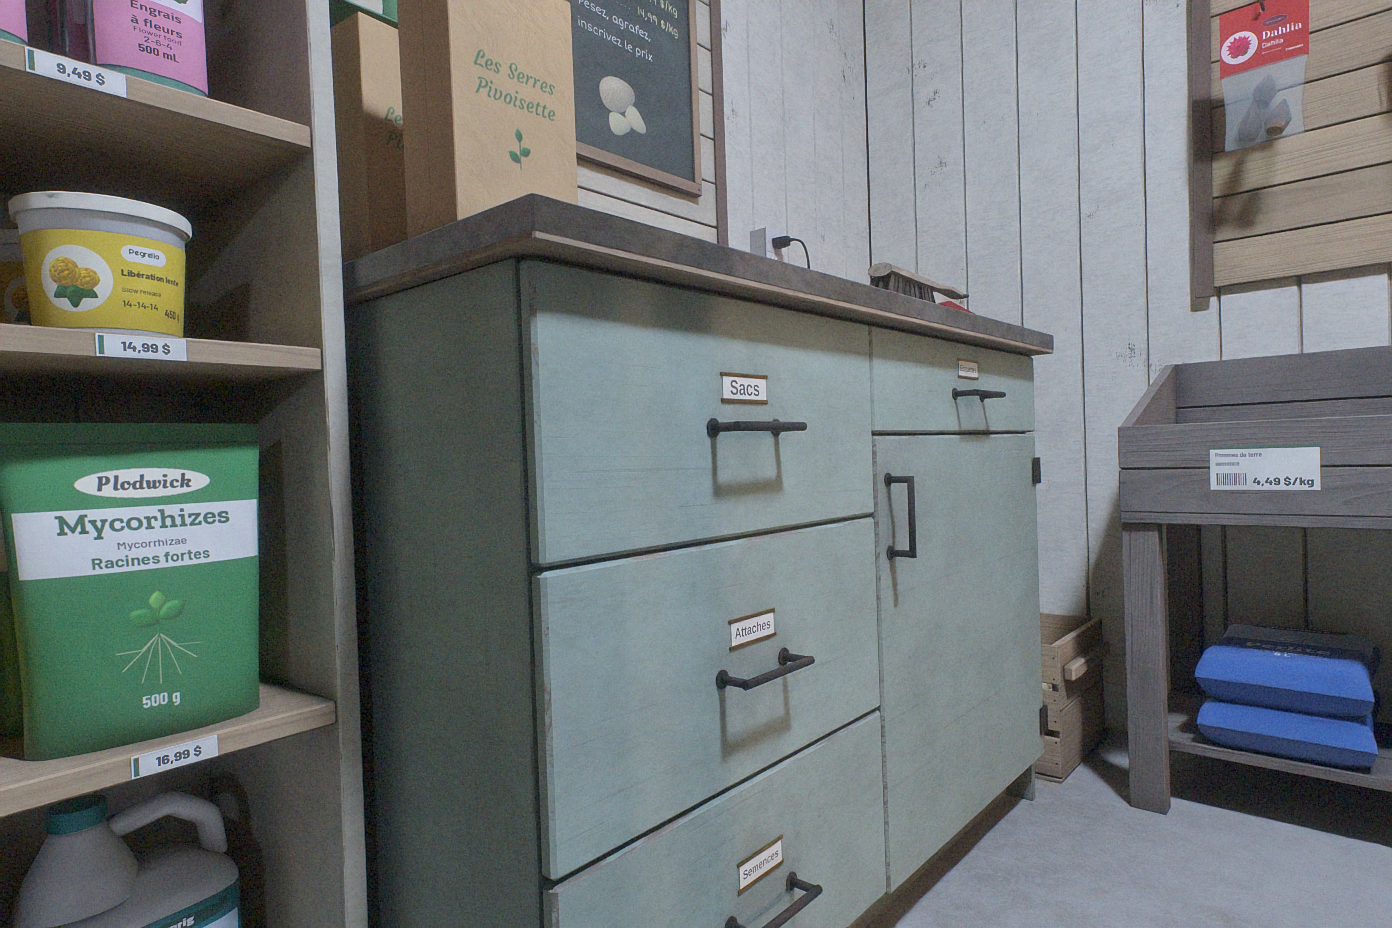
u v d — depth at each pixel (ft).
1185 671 5.914
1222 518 4.643
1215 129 5.774
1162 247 6.066
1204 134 5.801
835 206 7.172
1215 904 3.981
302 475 2.672
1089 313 6.407
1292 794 5.163
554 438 2.185
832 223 7.130
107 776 2.118
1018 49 6.694
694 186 5.529
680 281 2.568
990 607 4.502
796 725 3.041
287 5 2.606
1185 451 4.748
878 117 7.532
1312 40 5.414
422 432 2.501
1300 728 4.582
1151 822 4.835
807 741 3.096
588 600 2.268
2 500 2.122
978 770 4.336
